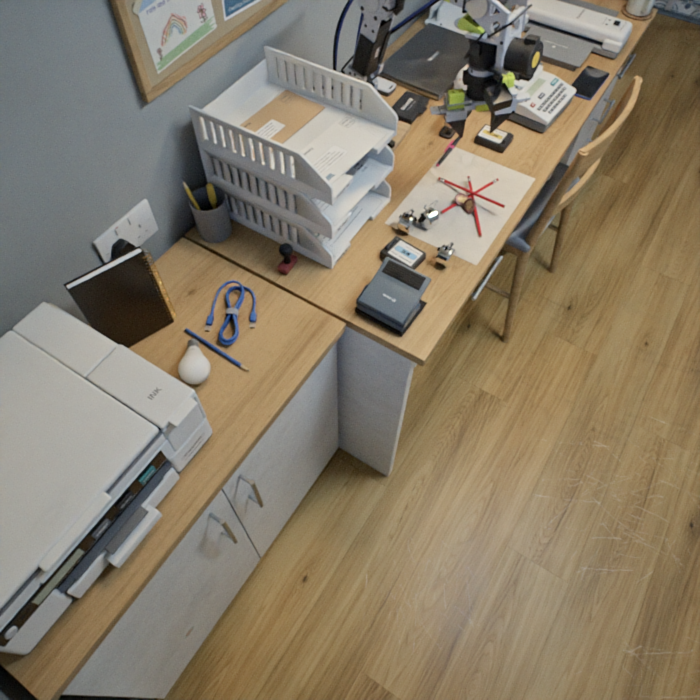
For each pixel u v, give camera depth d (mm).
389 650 1501
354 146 1156
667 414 1874
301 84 1234
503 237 1293
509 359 1987
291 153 1038
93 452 823
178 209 1270
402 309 1124
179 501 964
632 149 2593
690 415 1873
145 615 1026
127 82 994
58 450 825
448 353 1999
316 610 1552
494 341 2027
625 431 1841
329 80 1184
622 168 2524
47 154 927
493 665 1483
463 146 1464
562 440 1823
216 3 1068
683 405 1892
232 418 1048
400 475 1759
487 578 1598
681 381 1941
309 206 1123
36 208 956
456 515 1693
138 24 945
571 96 1519
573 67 1634
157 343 1136
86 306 986
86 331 943
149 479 905
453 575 1602
